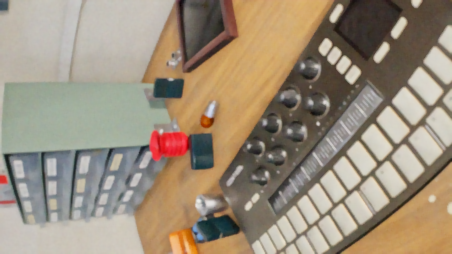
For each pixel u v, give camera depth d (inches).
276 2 13.91
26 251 26.28
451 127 7.01
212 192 17.85
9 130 17.07
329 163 10.91
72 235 30.09
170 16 23.87
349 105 10.19
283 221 12.91
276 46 14.11
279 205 13.24
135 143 21.39
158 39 26.01
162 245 27.14
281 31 13.77
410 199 8.24
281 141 13.00
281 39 13.80
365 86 9.58
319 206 11.25
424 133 7.77
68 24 20.57
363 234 9.63
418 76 7.85
